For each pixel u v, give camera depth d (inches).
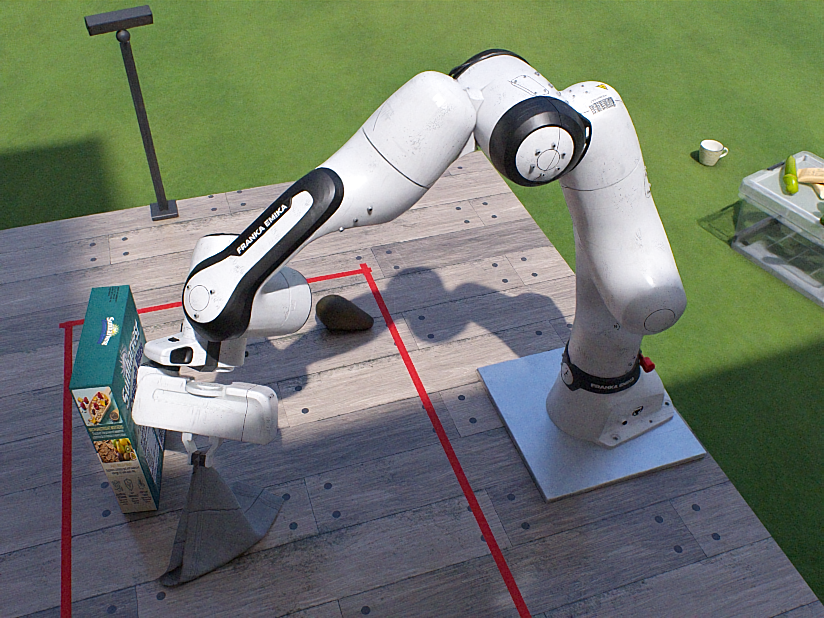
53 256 65.22
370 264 65.17
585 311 46.62
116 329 42.11
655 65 163.17
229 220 69.43
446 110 33.36
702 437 89.77
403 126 33.66
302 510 47.44
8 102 146.37
